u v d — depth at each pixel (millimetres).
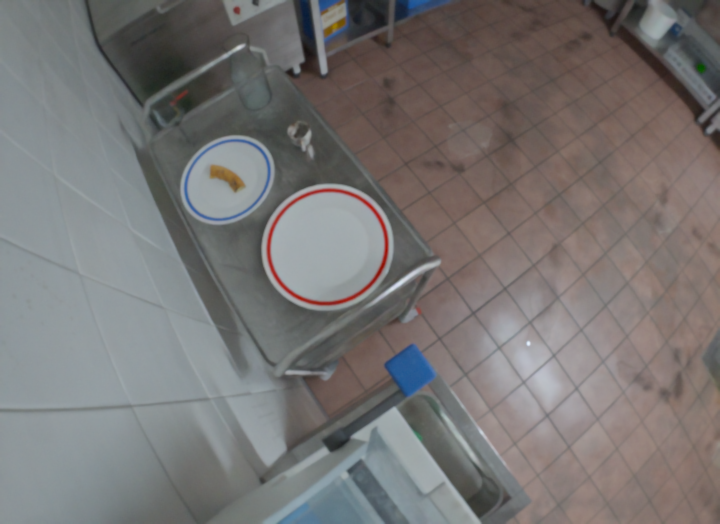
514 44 2300
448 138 2051
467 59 2242
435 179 1971
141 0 1256
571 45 2325
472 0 2445
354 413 833
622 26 2445
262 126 1040
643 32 2165
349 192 957
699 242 1871
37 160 446
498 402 1636
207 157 999
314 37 1868
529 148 2037
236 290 898
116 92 1233
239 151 1006
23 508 161
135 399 405
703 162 2051
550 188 1961
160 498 324
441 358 1701
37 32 608
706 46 2126
